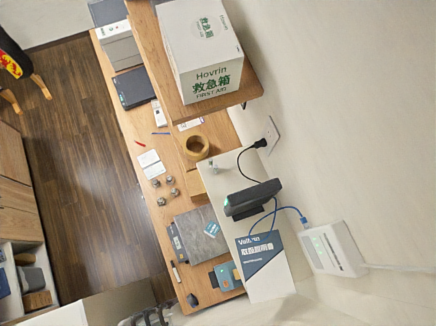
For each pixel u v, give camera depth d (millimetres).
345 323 540
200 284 1200
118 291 1350
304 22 369
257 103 642
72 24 2432
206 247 1199
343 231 448
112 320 1163
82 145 2311
